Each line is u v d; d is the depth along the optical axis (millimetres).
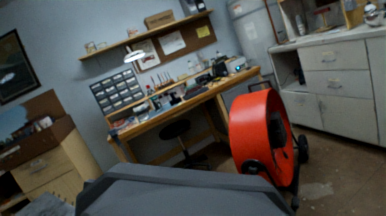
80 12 1932
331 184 1355
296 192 1367
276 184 1142
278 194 111
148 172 111
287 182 1366
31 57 1797
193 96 1792
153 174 108
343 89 1438
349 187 1268
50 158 1458
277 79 2082
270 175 1120
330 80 1506
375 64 1154
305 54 1609
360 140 1501
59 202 721
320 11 1581
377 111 1266
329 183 1370
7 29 1667
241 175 129
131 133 1601
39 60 1831
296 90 1954
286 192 1457
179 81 2058
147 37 2202
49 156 1454
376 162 1349
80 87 2013
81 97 2026
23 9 1709
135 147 2296
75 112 2017
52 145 1444
